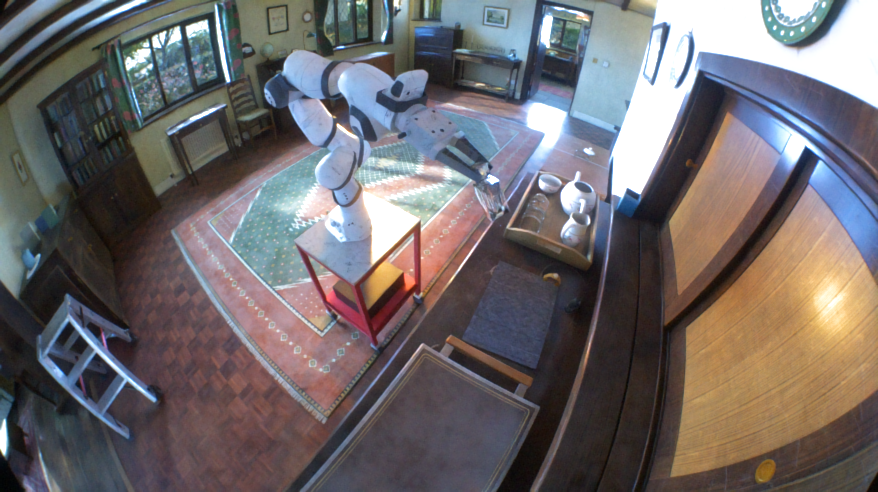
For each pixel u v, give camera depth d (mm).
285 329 1451
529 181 1183
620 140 1742
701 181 553
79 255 807
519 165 2995
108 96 1137
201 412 962
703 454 203
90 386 661
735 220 360
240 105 2803
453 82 4994
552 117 4410
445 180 2664
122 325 1082
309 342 1417
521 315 703
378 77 471
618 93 3884
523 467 429
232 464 817
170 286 1500
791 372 126
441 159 468
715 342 325
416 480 379
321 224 1162
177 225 1977
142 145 1877
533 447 461
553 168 1576
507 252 870
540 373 590
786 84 138
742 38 247
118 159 1494
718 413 228
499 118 4042
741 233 327
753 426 145
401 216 1231
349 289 1344
